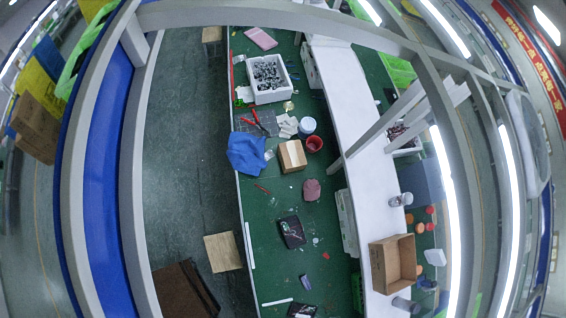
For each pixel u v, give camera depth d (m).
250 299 1.881
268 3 0.265
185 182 2.145
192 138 2.279
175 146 2.238
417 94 0.548
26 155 1.816
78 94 0.127
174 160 2.195
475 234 0.260
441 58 0.376
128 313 0.156
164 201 2.067
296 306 1.240
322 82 1.309
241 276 1.943
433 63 0.393
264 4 0.262
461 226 0.300
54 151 1.689
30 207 1.591
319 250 1.364
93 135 0.170
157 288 1.428
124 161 0.224
